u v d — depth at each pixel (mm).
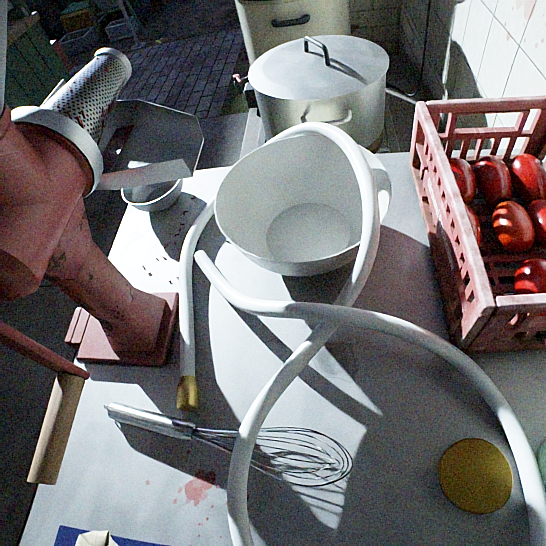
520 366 352
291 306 362
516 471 301
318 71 685
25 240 230
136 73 2989
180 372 401
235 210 480
